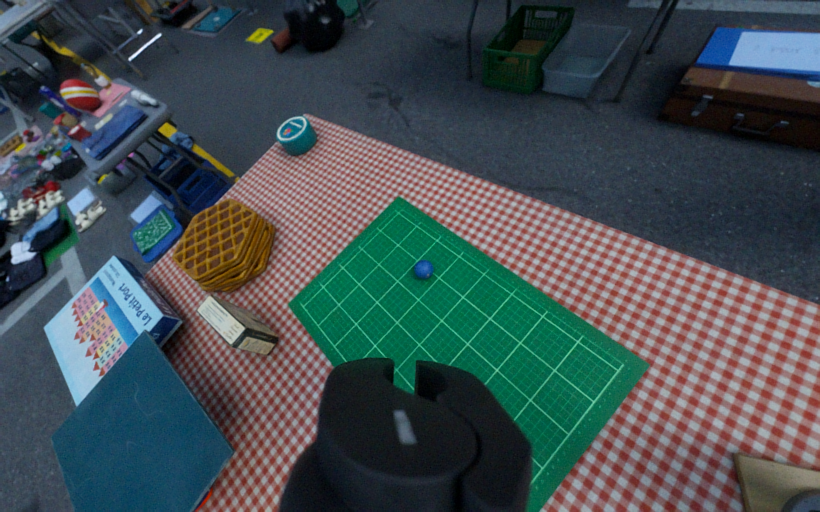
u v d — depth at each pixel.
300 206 0.628
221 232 0.559
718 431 0.301
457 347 0.407
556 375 0.360
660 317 0.359
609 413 0.330
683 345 0.341
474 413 0.093
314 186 0.644
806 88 0.996
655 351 0.345
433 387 0.139
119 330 0.492
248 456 0.424
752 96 1.051
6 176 3.167
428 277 0.450
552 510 0.310
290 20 2.279
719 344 0.332
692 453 0.300
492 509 0.055
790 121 1.041
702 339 0.338
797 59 1.029
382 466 0.065
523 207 0.478
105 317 0.517
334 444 0.072
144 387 0.375
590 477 0.313
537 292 0.410
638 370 0.340
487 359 0.390
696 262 0.374
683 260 0.379
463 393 0.108
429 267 0.444
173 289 0.624
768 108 1.049
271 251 0.593
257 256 0.558
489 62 1.639
